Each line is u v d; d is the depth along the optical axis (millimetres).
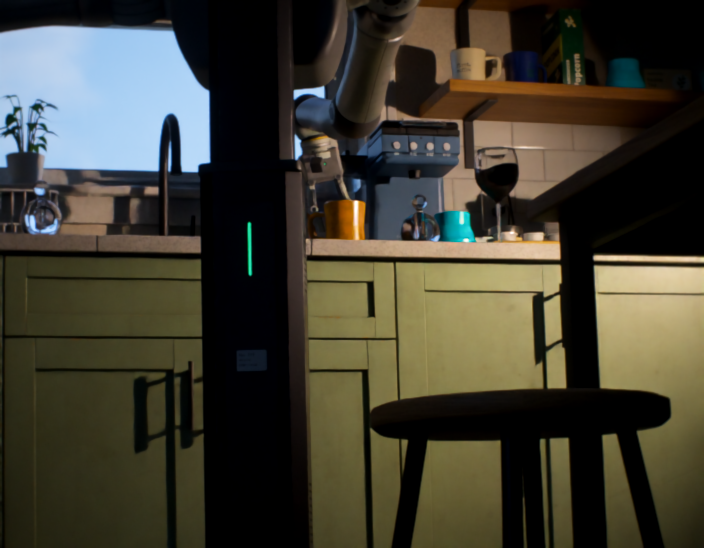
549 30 4099
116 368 3178
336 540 3232
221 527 2583
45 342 3154
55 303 3178
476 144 4085
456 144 3618
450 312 3363
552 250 3401
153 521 3155
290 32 2745
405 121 3560
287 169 2669
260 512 2581
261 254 2645
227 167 2671
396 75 4076
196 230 3895
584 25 4220
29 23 2948
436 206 3718
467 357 3356
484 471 3325
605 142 4168
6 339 3137
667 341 3465
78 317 3176
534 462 1920
